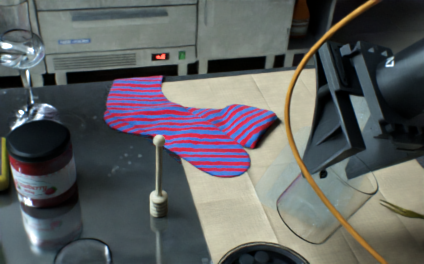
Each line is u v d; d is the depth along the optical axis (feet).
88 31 6.747
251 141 2.282
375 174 2.207
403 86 1.468
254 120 2.373
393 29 9.651
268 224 1.956
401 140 1.512
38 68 6.910
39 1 6.377
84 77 7.874
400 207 2.054
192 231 1.928
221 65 8.373
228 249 1.855
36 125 1.945
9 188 2.050
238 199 2.047
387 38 9.369
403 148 1.584
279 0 7.120
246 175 2.156
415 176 2.213
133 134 2.346
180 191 2.083
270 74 2.778
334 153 1.573
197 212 2.001
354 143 1.472
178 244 1.878
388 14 10.133
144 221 1.953
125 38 6.923
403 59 1.475
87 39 6.809
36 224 1.918
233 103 2.552
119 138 2.319
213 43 7.284
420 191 2.144
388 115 1.489
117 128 2.363
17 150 1.833
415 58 1.442
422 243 1.933
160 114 2.419
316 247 1.886
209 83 2.678
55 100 2.513
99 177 2.121
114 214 1.972
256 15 7.176
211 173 2.144
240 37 7.327
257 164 2.213
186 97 2.569
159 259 1.823
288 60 7.971
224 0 6.929
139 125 2.375
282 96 2.622
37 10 6.468
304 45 7.874
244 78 2.733
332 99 1.591
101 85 2.634
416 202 2.094
